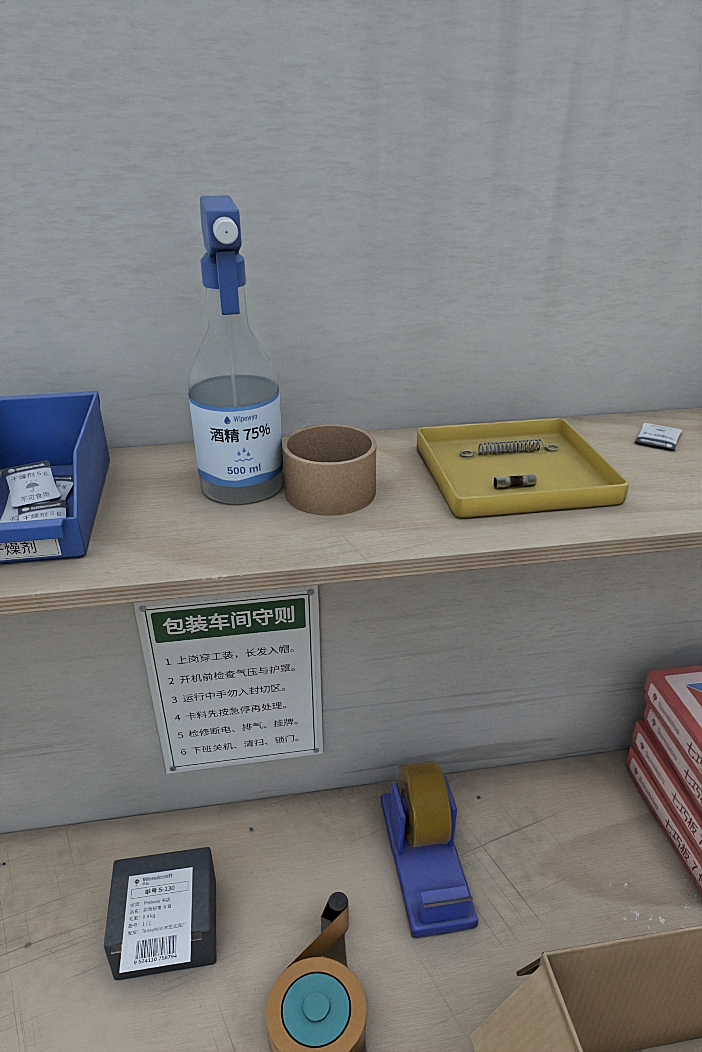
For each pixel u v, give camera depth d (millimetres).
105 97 608
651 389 834
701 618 1040
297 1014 786
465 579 934
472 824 1046
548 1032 631
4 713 926
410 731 1064
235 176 654
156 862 914
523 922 926
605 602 994
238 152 644
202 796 1065
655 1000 743
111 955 837
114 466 727
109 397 739
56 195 639
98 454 672
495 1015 690
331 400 779
